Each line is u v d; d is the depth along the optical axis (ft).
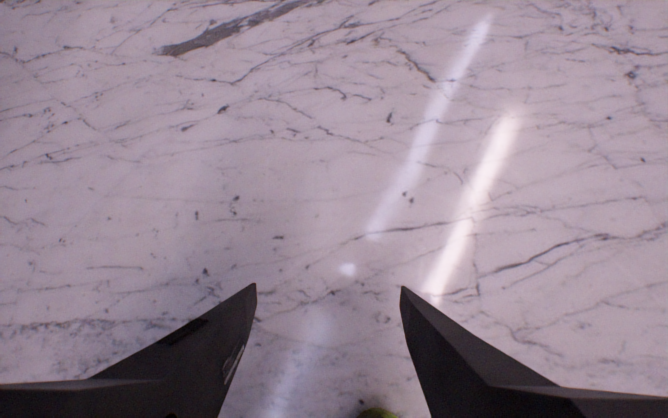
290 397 0.659
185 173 0.781
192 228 0.752
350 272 0.692
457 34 0.769
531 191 0.681
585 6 0.745
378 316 0.669
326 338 0.672
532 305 0.640
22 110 0.871
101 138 0.826
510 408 0.190
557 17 0.748
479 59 0.750
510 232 0.671
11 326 0.757
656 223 0.643
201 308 0.714
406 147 0.730
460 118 0.729
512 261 0.660
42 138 0.847
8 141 0.857
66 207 0.800
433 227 0.690
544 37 0.742
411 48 0.775
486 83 0.737
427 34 0.777
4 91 0.891
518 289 0.648
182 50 0.849
